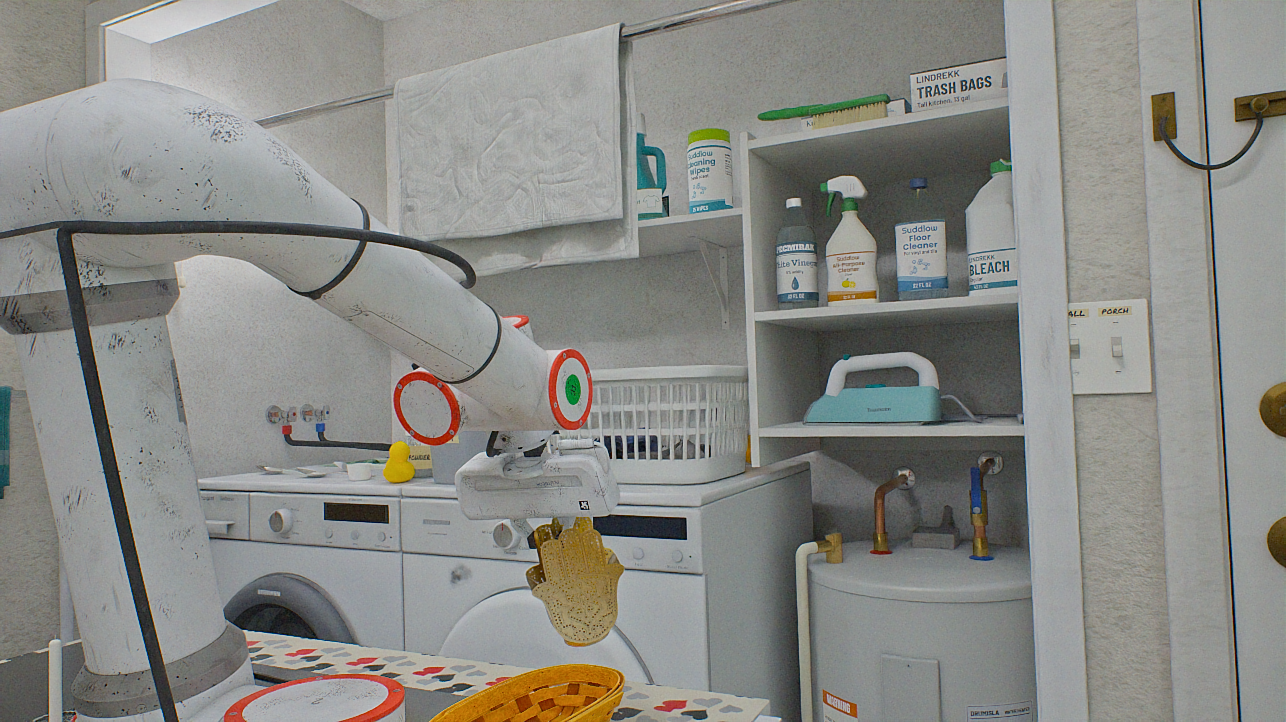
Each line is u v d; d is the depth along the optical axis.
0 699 1.292
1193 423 1.001
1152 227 1.023
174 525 0.604
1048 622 1.069
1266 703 0.979
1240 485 0.994
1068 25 1.082
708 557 1.519
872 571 1.664
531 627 1.601
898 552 1.832
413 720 1.155
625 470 1.700
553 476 0.997
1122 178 1.052
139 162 0.497
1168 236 1.015
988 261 1.637
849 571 1.673
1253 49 0.995
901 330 2.113
